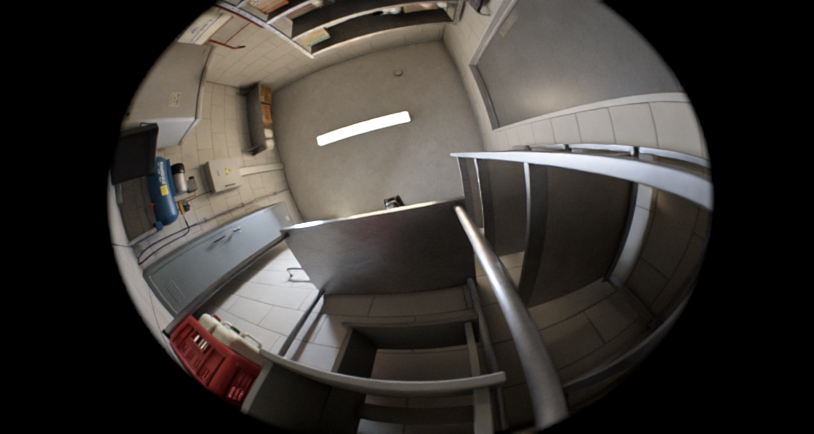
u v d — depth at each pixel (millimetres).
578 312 379
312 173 2385
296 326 558
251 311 684
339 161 2311
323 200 2503
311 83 1954
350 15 668
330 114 2110
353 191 2431
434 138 2153
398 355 449
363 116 2108
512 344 385
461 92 1932
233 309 663
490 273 265
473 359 224
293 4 330
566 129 662
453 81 1888
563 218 346
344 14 659
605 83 306
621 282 361
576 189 322
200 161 990
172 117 326
